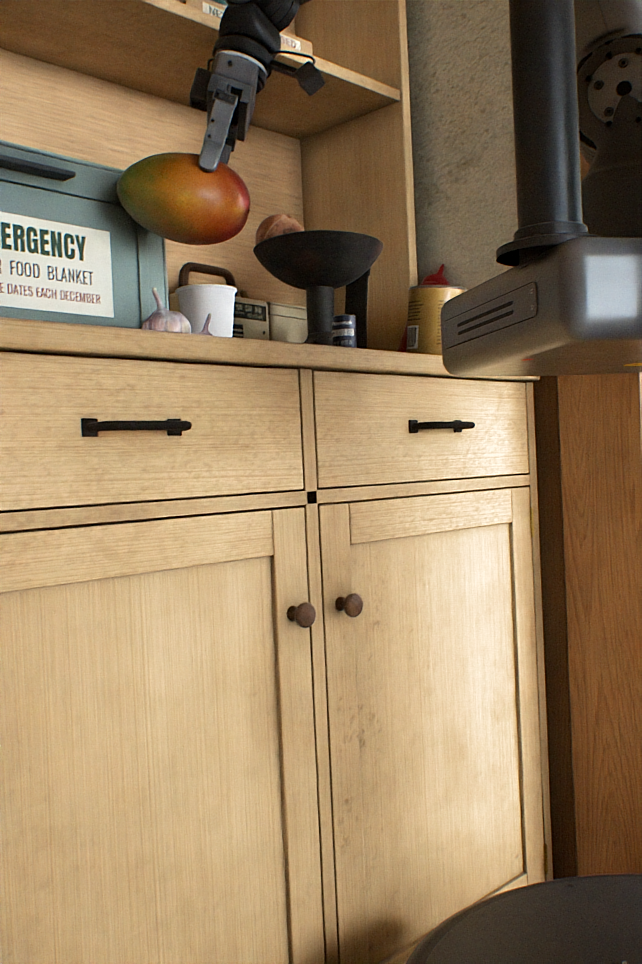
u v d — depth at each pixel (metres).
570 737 1.482
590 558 1.438
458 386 1.326
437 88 1.611
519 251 0.776
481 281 1.567
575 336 0.712
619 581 1.406
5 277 0.984
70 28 1.288
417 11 1.633
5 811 0.833
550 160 0.748
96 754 0.901
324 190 1.734
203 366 0.995
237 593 1.033
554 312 0.722
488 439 1.378
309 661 1.101
